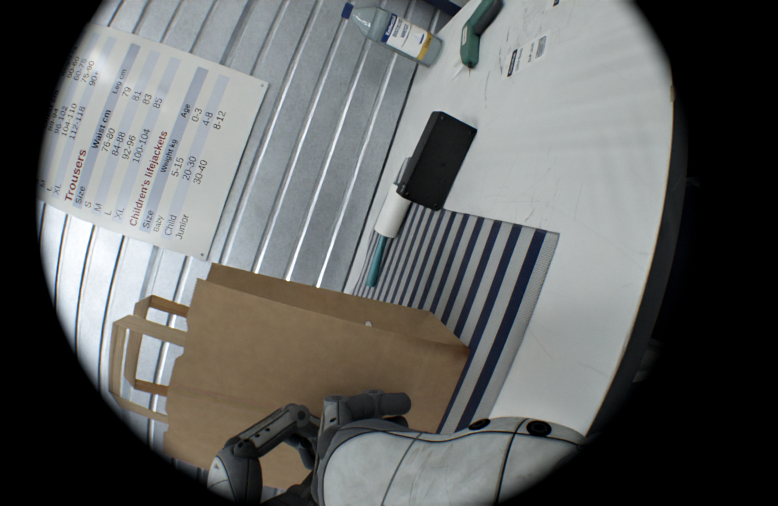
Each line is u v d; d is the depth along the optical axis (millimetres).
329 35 798
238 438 199
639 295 167
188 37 701
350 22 812
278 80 766
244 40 739
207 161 719
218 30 720
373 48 832
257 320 256
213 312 249
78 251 642
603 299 190
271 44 758
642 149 194
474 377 276
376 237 702
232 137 734
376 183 845
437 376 289
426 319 365
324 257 816
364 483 94
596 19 265
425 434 103
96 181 647
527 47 371
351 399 172
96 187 647
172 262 709
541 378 213
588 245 216
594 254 209
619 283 183
